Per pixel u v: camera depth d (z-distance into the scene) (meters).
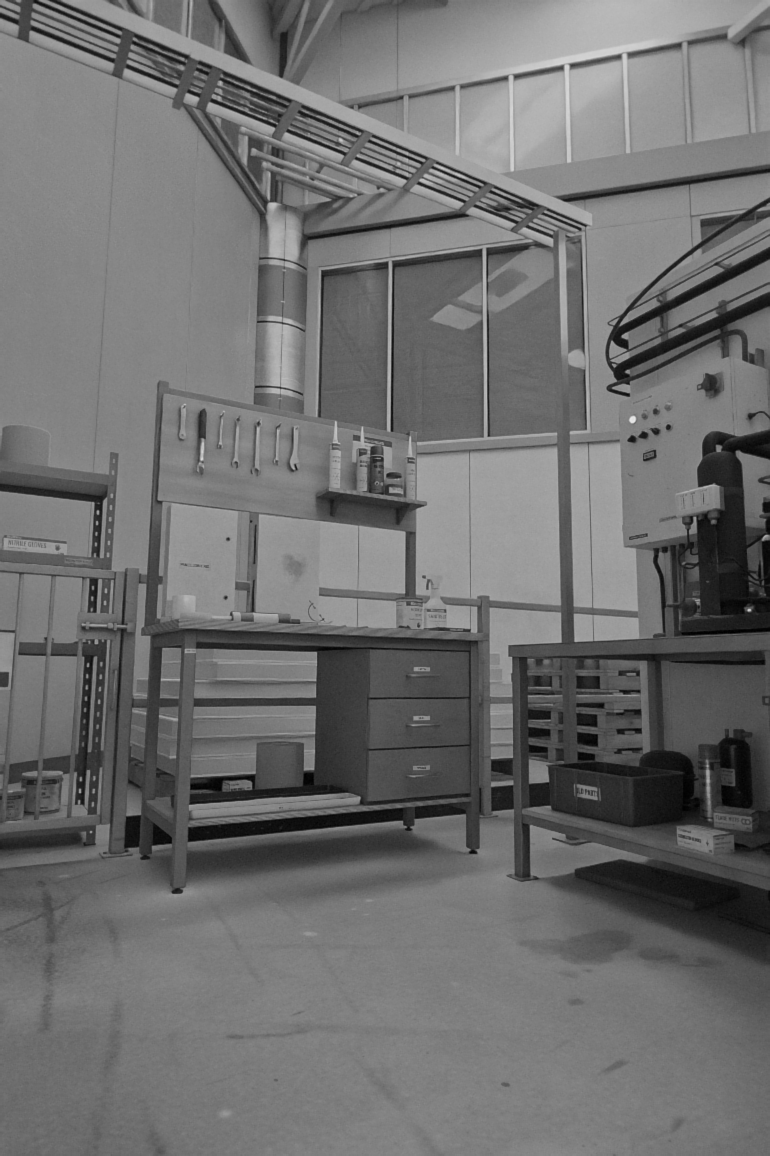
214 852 2.820
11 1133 1.090
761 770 2.598
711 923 2.065
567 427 3.318
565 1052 1.344
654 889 2.294
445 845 2.981
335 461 3.183
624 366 3.189
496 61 8.201
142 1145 1.066
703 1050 1.357
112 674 2.799
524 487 7.461
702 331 2.853
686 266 3.039
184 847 2.304
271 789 2.775
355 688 2.791
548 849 2.932
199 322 6.854
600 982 1.656
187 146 6.722
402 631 2.751
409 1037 1.394
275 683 4.135
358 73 8.632
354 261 8.265
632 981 1.663
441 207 7.993
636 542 2.833
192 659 2.381
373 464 3.283
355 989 1.604
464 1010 1.509
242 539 7.612
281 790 2.793
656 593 3.051
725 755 2.483
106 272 5.519
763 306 2.644
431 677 2.791
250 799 2.583
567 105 7.866
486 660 3.694
